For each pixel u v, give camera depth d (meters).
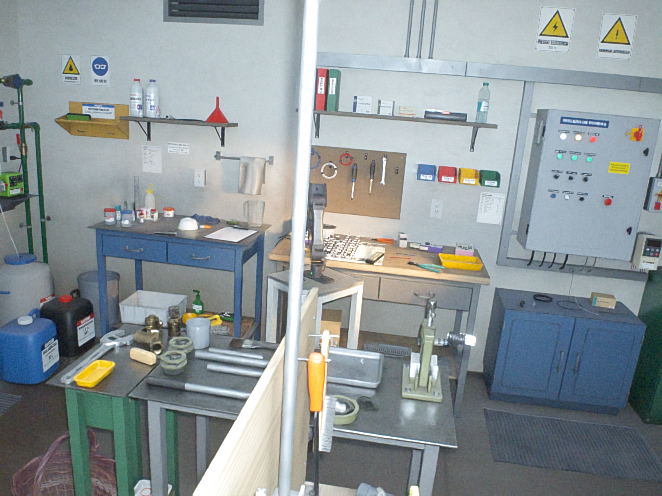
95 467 2.119
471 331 2.860
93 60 3.401
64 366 3.210
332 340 3.165
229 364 1.656
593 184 2.864
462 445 2.739
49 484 2.228
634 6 2.840
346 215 3.409
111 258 3.759
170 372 1.559
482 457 2.650
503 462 2.616
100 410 1.567
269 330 2.639
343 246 2.965
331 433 1.029
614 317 2.984
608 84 2.894
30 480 2.037
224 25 3.219
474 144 3.165
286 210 3.463
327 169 3.333
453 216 3.303
